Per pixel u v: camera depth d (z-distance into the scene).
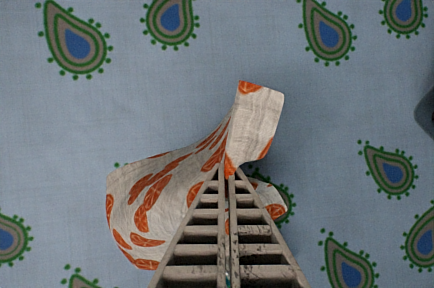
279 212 0.347
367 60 0.441
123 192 0.361
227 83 0.412
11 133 0.374
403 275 0.445
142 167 0.382
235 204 0.173
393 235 0.444
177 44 0.403
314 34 0.430
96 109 0.388
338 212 0.432
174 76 0.402
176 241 0.153
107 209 0.369
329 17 0.433
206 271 0.141
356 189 0.437
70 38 0.385
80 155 0.385
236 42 0.414
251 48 0.417
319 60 0.431
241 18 0.416
